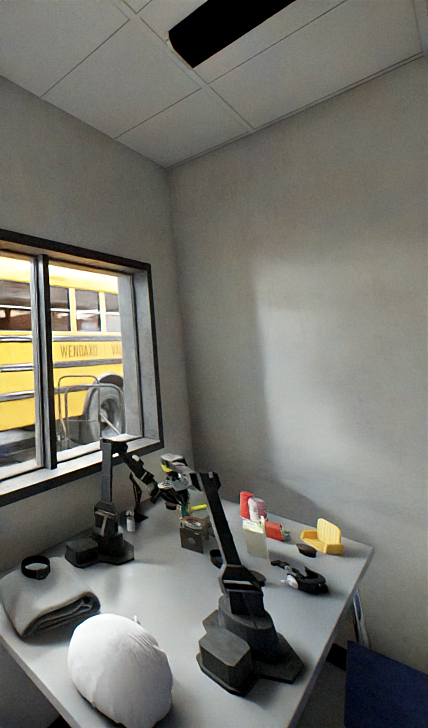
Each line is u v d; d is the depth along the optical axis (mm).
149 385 2154
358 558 1408
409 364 1622
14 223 1590
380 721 1103
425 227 1608
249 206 2135
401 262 1653
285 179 2002
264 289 2054
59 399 4264
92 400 5203
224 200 2247
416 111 1653
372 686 1207
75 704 851
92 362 5227
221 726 810
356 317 1753
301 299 1919
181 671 930
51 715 1427
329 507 1807
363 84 1789
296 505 1905
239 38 1488
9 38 1445
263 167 2088
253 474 2059
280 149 2029
